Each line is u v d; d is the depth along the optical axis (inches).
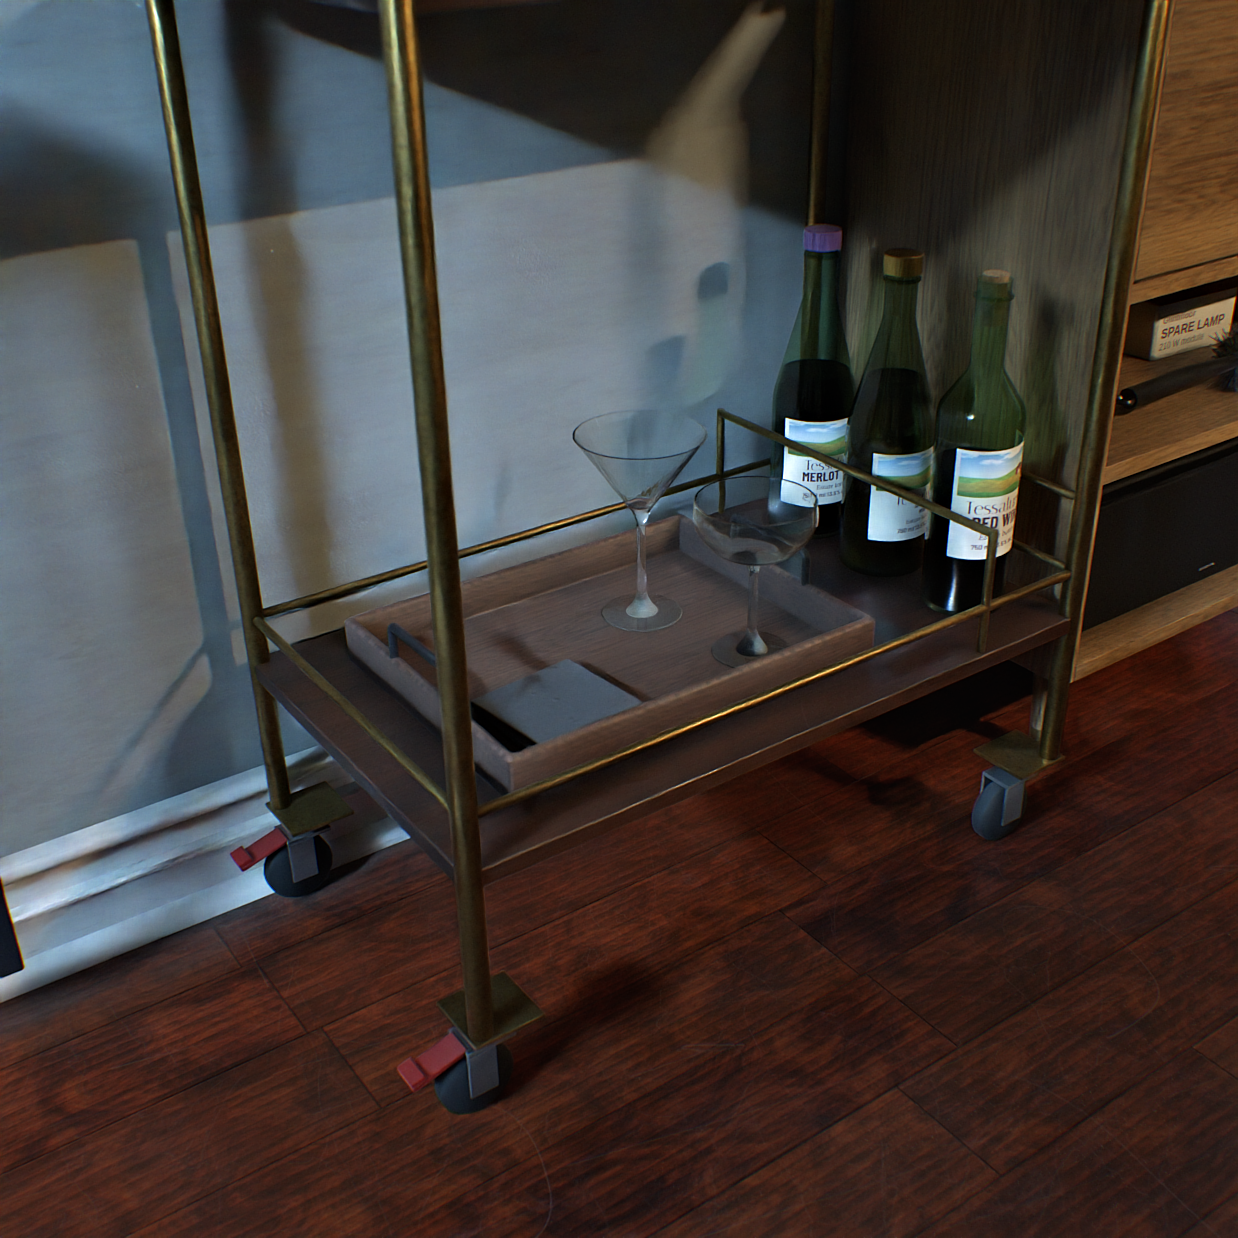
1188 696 65.23
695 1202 41.79
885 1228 40.92
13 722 47.26
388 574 51.81
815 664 47.97
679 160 53.86
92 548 46.56
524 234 51.28
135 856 51.47
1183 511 59.32
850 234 59.24
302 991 49.58
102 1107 45.22
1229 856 55.23
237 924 52.65
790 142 56.52
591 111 50.95
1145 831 56.66
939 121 53.82
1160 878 54.15
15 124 40.61
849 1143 43.56
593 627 51.37
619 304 54.77
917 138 54.91
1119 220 45.48
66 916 50.37
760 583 53.09
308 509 50.50
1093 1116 44.33
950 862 55.16
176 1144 43.91
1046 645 56.93
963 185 53.76
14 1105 45.34
